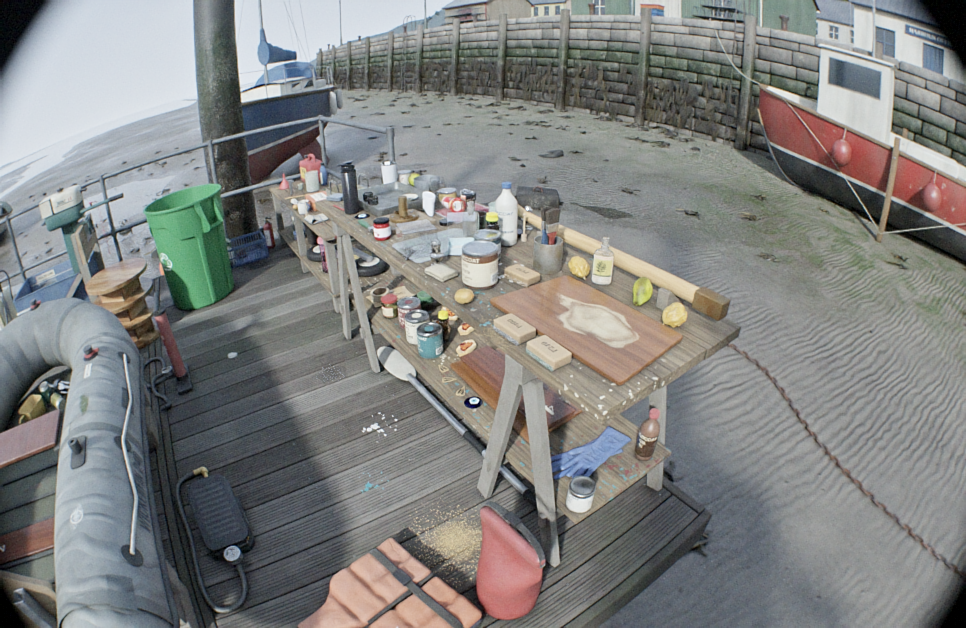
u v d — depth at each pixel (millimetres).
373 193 2458
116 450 1152
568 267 1658
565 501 1461
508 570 1245
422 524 1699
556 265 1603
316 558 1542
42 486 1264
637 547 1575
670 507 1719
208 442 2011
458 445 2058
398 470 1931
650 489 1806
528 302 1421
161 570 955
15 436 1107
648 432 1523
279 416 2194
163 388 2342
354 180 2126
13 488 1208
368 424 2165
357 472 1915
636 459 1600
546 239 1611
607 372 1130
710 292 1298
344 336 2797
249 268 3691
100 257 3094
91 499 926
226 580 1413
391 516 1728
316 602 1383
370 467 1941
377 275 3165
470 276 1499
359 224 2072
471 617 1295
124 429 1251
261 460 1941
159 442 1978
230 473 1860
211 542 1460
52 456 1412
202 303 3115
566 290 1483
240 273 3615
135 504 1030
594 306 1398
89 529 841
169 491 1731
